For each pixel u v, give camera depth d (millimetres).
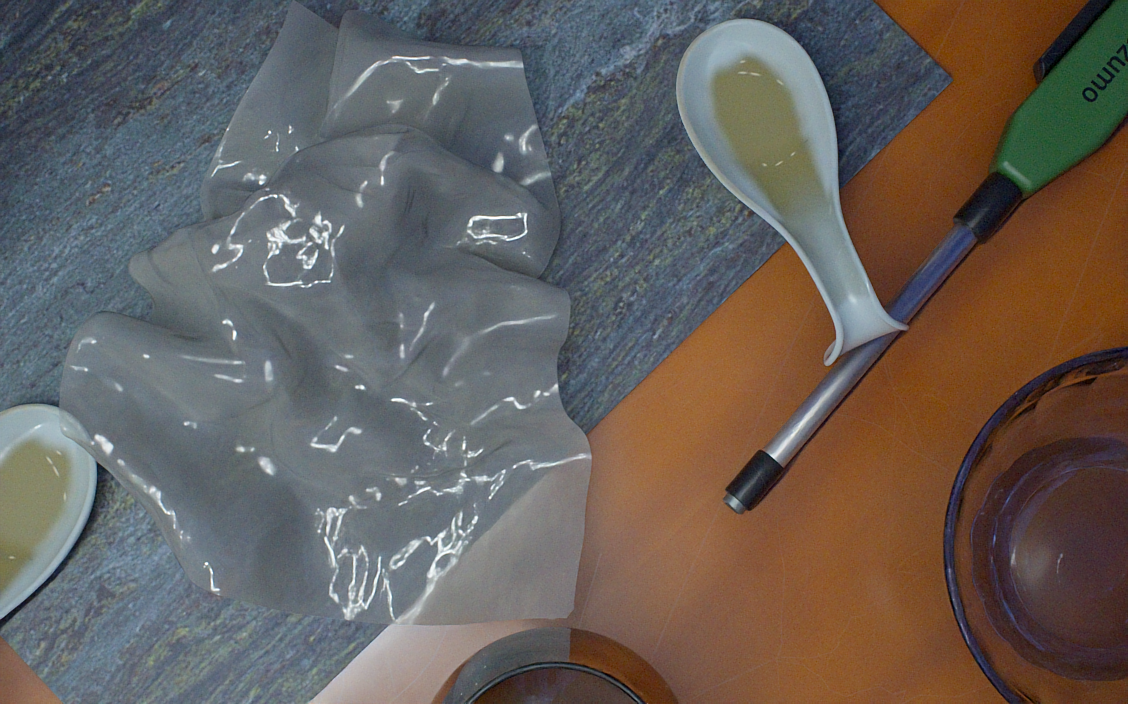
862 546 698
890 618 695
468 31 719
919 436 703
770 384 705
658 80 717
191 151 713
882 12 721
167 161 713
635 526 699
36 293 706
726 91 712
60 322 705
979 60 721
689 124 700
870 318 669
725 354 707
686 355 706
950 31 722
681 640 694
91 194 711
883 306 709
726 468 701
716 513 699
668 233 710
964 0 724
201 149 713
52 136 713
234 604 693
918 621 695
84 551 695
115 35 718
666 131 715
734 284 708
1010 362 707
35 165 712
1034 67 712
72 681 689
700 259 709
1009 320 709
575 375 704
